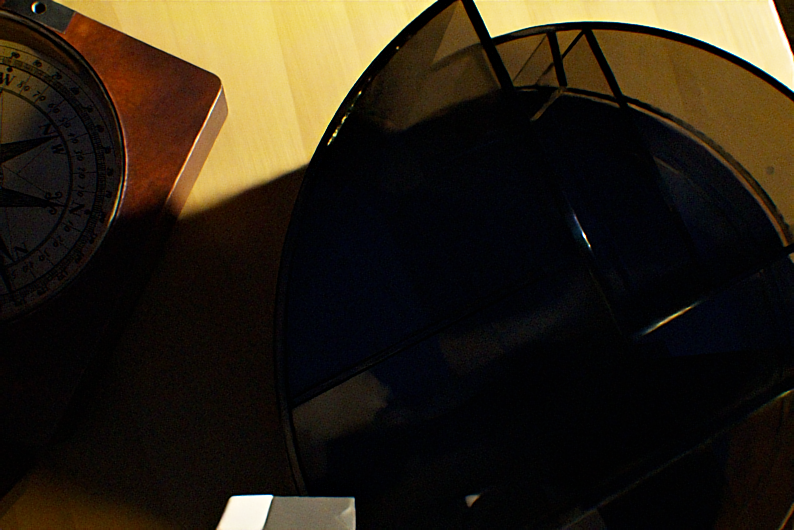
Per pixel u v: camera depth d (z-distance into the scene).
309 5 0.209
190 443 0.189
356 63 0.209
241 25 0.206
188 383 0.191
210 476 0.189
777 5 1.087
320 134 0.204
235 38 0.205
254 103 0.203
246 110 0.203
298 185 0.202
